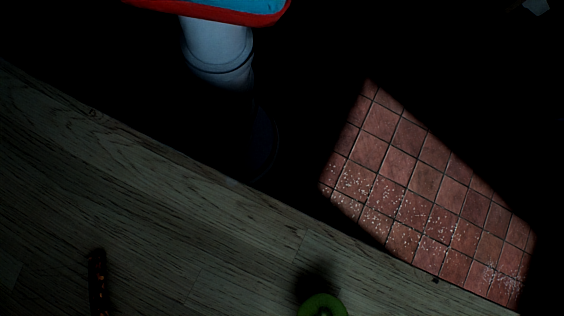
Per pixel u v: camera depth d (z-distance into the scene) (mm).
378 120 1349
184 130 1083
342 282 310
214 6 247
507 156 1435
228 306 289
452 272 1288
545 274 1368
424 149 1363
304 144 1277
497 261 1335
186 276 288
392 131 1351
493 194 1388
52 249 271
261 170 1104
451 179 1361
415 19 1478
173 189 299
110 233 283
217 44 362
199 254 293
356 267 315
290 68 1324
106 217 285
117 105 1181
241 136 818
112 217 286
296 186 1243
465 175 1376
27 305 257
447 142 1390
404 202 1304
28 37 1164
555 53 1486
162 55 1244
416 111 1388
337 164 1285
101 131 297
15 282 258
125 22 1241
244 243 301
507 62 1539
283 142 1263
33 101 290
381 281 317
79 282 270
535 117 1513
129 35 1235
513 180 1419
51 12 1195
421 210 1312
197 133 1062
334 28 1392
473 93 1461
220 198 305
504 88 1504
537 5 1537
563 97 1451
